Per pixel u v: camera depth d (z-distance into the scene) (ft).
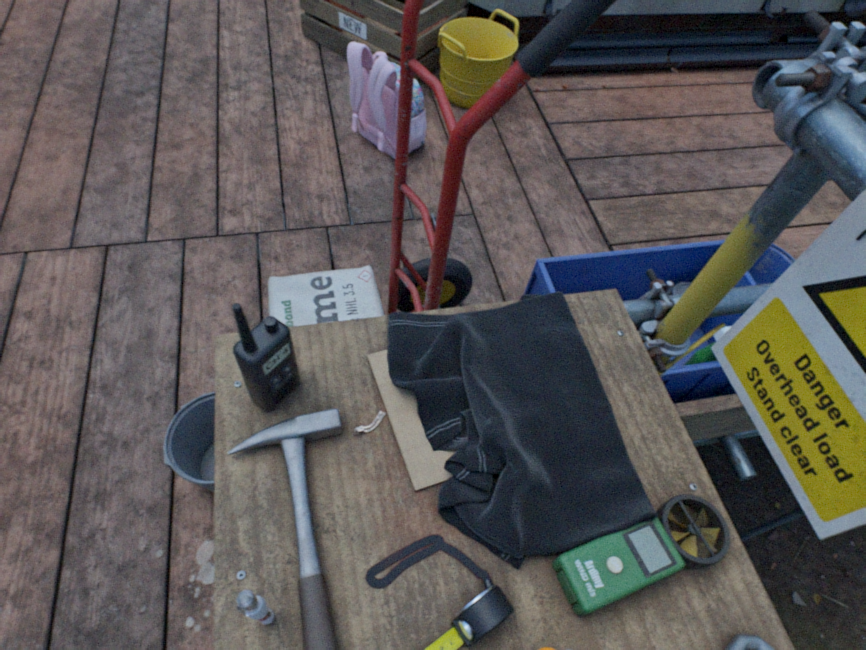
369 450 2.030
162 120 6.975
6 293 5.333
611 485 1.956
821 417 1.826
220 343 2.228
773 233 2.252
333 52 8.189
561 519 1.918
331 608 1.728
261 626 1.683
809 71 1.710
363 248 6.066
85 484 4.399
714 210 6.945
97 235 5.835
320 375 2.187
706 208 6.953
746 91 8.604
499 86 2.131
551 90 8.150
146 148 6.657
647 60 8.782
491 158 7.132
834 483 1.808
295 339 2.270
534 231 6.450
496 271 6.048
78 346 5.081
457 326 2.228
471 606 1.622
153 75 7.484
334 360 2.231
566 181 7.007
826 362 1.784
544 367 2.230
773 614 1.834
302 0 7.936
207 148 6.756
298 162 6.758
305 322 4.489
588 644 1.735
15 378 4.849
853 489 1.743
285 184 6.522
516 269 6.091
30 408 4.708
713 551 1.864
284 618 1.701
